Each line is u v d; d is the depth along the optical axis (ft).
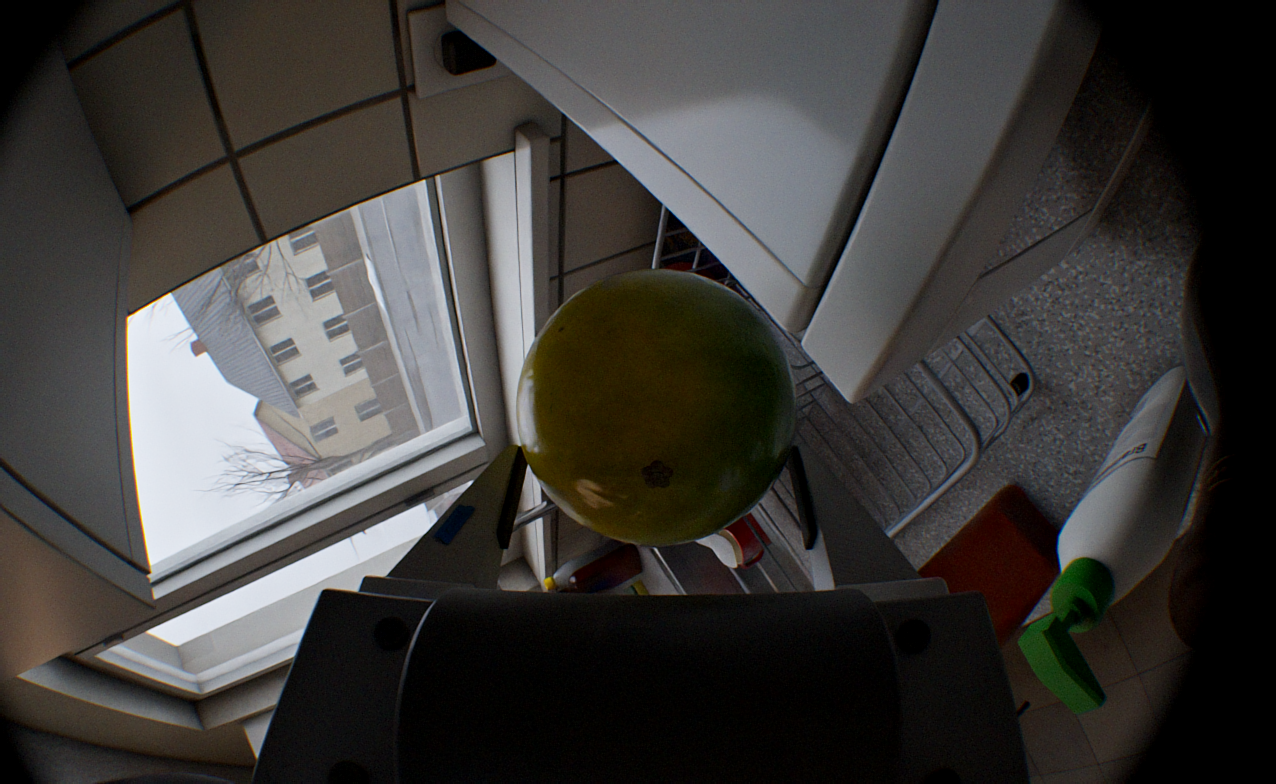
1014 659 4.740
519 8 0.809
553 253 2.250
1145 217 0.688
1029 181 0.388
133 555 0.709
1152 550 0.516
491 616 0.246
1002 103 0.290
